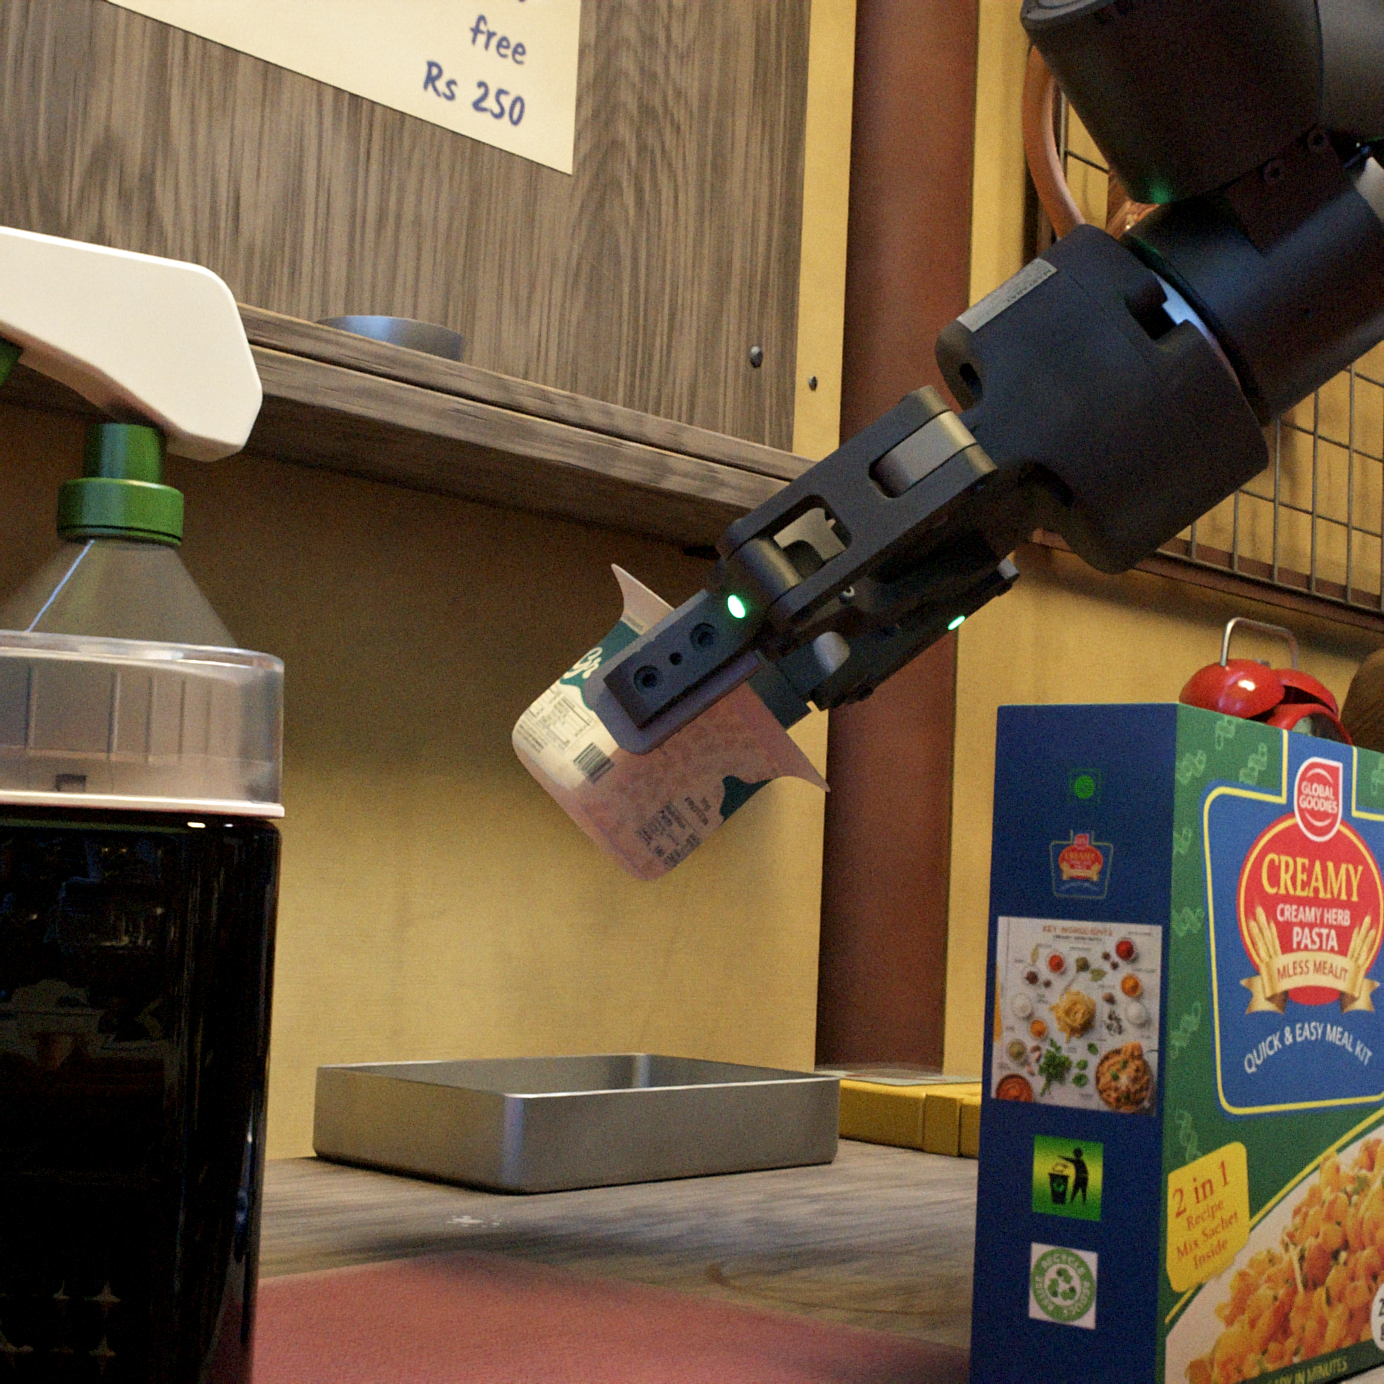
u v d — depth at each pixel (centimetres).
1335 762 44.9
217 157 76.4
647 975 93.2
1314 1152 43.7
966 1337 47.5
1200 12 47.7
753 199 97.7
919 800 104.1
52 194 71.5
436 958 84.5
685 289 94.2
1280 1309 42.2
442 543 85.3
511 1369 41.4
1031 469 50.5
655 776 52.3
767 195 98.5
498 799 87.2
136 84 74.0
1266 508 135.3
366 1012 81.9
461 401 74.4
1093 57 48.9
